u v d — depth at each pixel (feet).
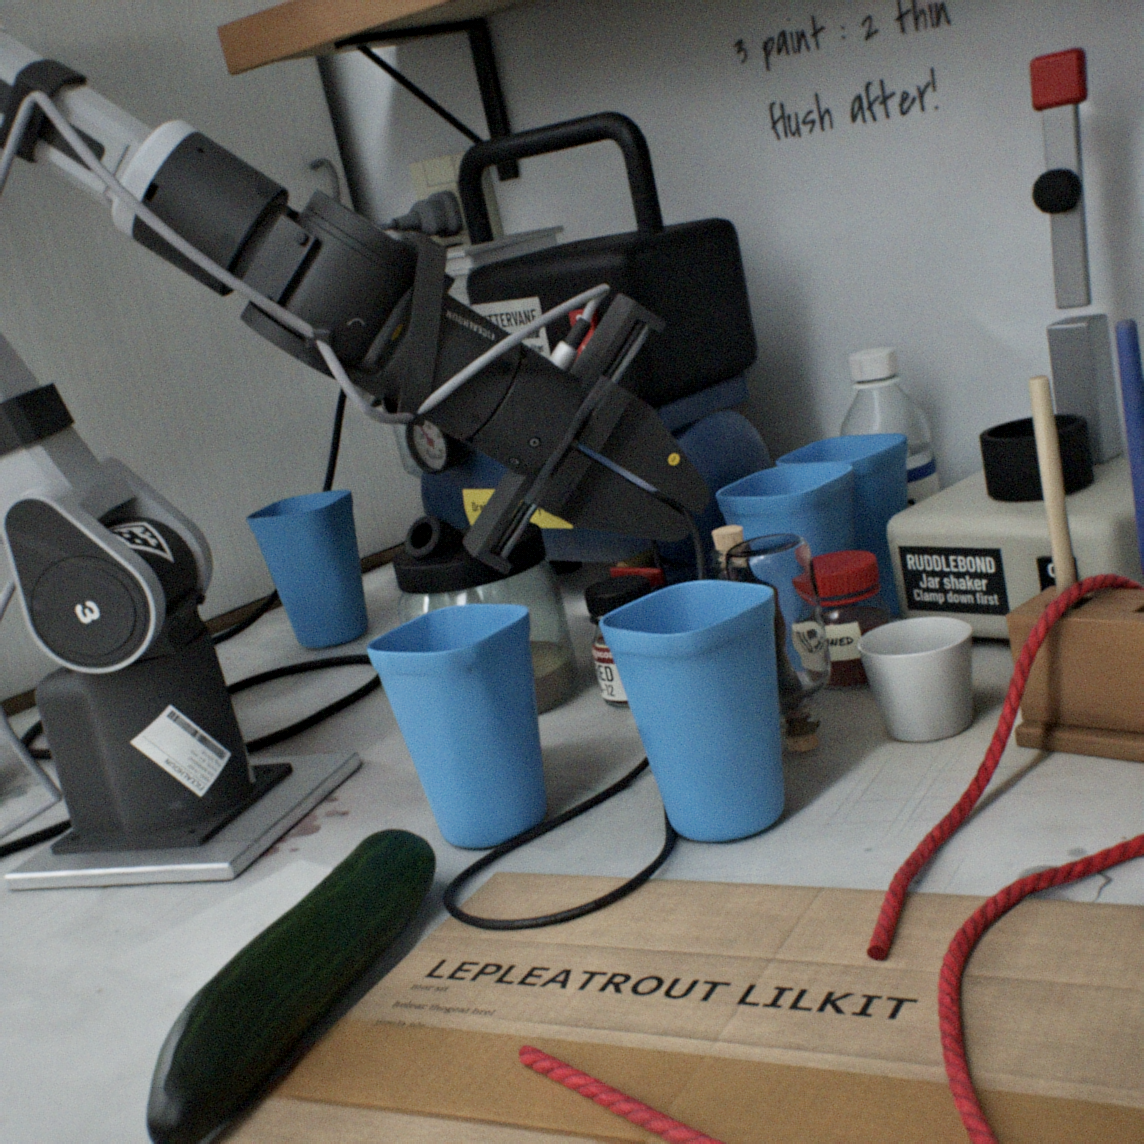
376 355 2.559
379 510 4.353
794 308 3.484
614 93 3.642
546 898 2.155
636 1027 1.798
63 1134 1.885
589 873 2.236
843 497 2.811
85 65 3.741
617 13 3.563
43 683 2.656
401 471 4.399
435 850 2.427
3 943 2.451
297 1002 1.895
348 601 3.642
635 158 3.091
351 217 2.372
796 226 3.411
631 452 2.673
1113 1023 1.628
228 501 4.032
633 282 3.012
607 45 3.612
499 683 2.311
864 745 2.468
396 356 2.466
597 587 2.853
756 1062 1.685
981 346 3.197
